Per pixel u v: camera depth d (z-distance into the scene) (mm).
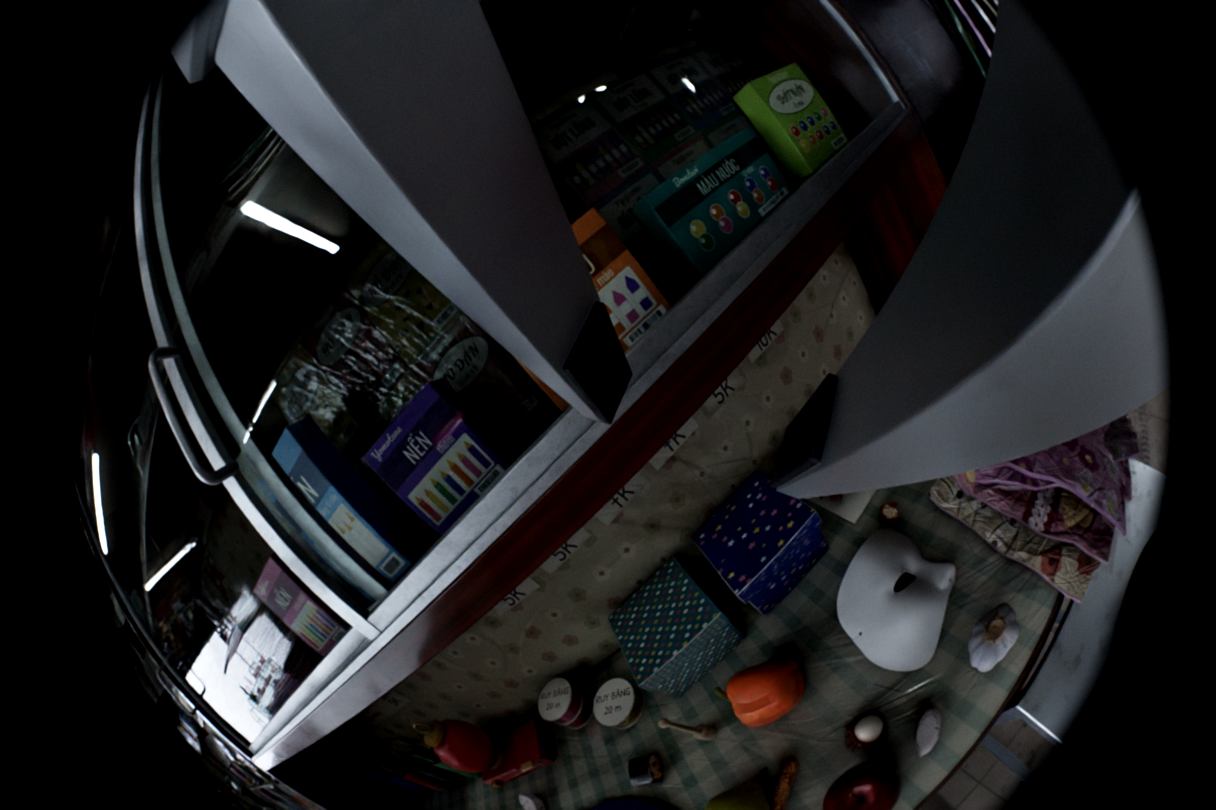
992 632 116
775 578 372
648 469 466
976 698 102
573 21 224
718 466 498
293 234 191
